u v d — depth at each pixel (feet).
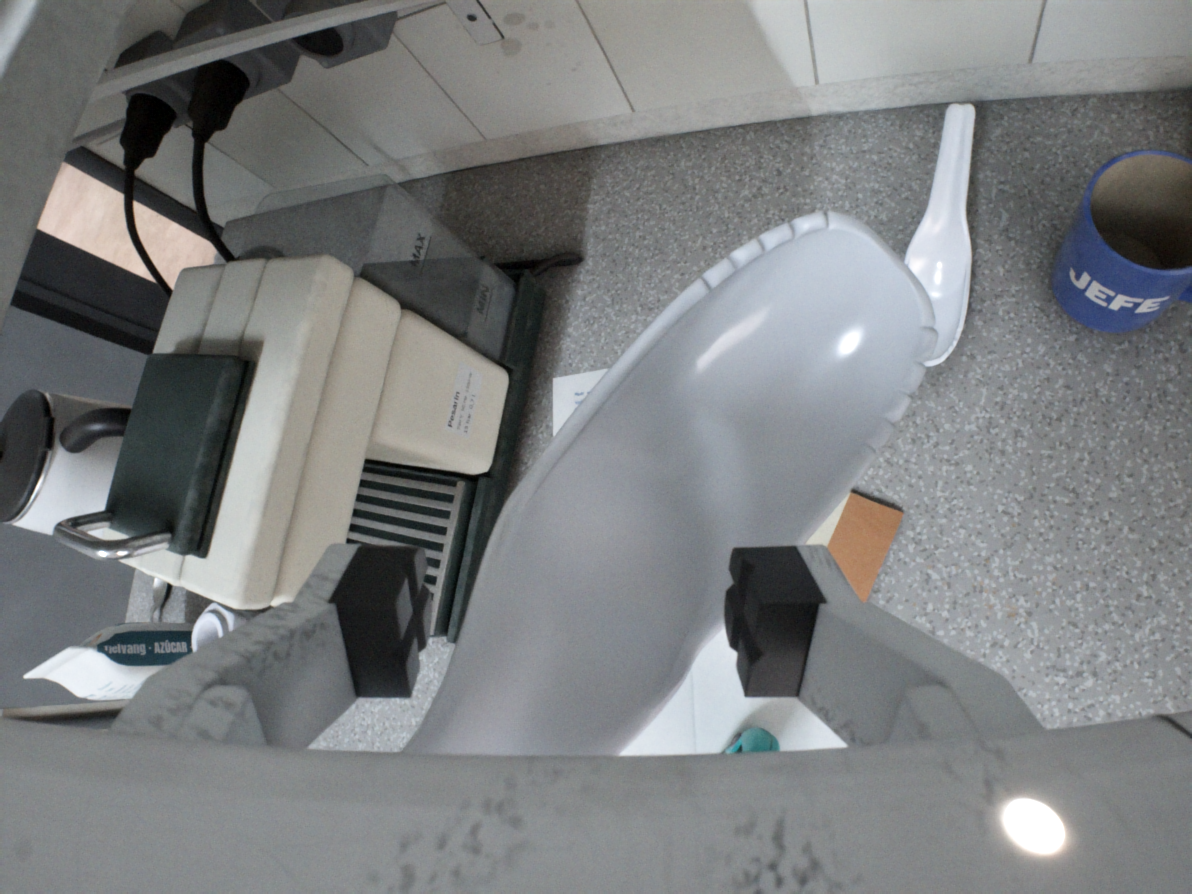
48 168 0.364
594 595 0.350
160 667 1.741
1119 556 1.120
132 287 5.156
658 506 0.399
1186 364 1.139
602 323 1.713
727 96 1.582
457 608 1.521
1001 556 1.209
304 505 1.077
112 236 9.420
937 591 1.243
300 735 0.262
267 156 2.088
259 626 0.250
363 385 1.174
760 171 1.633
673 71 1.522
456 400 1.436
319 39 1.338
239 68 1.437
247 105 1.814
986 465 1.260
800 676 0.293
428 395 1.348
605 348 1.691
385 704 1.700
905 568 1.278
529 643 0.305
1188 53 1.137
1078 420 1.206
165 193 2.426
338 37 1.329
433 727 0.259
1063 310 1.263
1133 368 1.181
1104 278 1.056
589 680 0.311
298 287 1.071
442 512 1.642
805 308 0.378
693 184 1.705
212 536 1.012
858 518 1.321
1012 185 1.363
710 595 0.369
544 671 0.306
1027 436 1.240
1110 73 1.266
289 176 2.208
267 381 1.044
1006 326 1.305
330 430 1.111
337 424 1.124
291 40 1.336
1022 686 1.138
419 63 1.597
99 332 4.915
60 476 1.523
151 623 1.797
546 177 1.922
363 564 0.297
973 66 1.334
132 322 5.180
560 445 0.332
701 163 1.712
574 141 1.875
